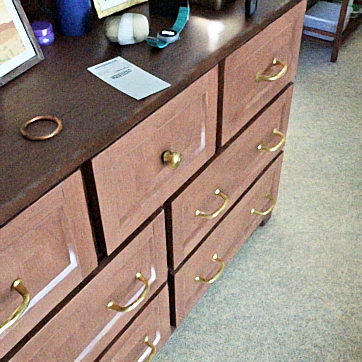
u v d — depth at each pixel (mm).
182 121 974
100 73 911
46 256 767
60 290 831
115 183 864
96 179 800
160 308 1218
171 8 1085
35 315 798
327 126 2260
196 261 1324
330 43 2695
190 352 1420
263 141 1396
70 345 927
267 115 1343
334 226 1788
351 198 1898
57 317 854
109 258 941
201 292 1428
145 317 1163
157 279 1140
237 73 1104
